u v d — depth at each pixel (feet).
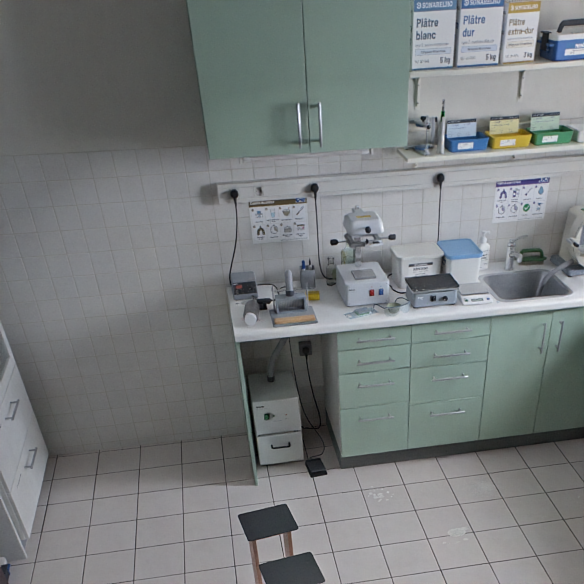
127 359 13.249
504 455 13.907
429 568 11.525
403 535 12.158
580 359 12.872
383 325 11.629
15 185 11.156
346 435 12.970
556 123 11.910
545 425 13.674
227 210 11.936
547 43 10.816
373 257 12.896
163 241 12.057
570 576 11.321
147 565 11.720
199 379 13.771
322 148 10.645
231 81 9.914
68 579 11.507
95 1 9.999
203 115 10.104
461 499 12.879
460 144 11.406
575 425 13.810
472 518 12.465
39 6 9.934
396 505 12.787
